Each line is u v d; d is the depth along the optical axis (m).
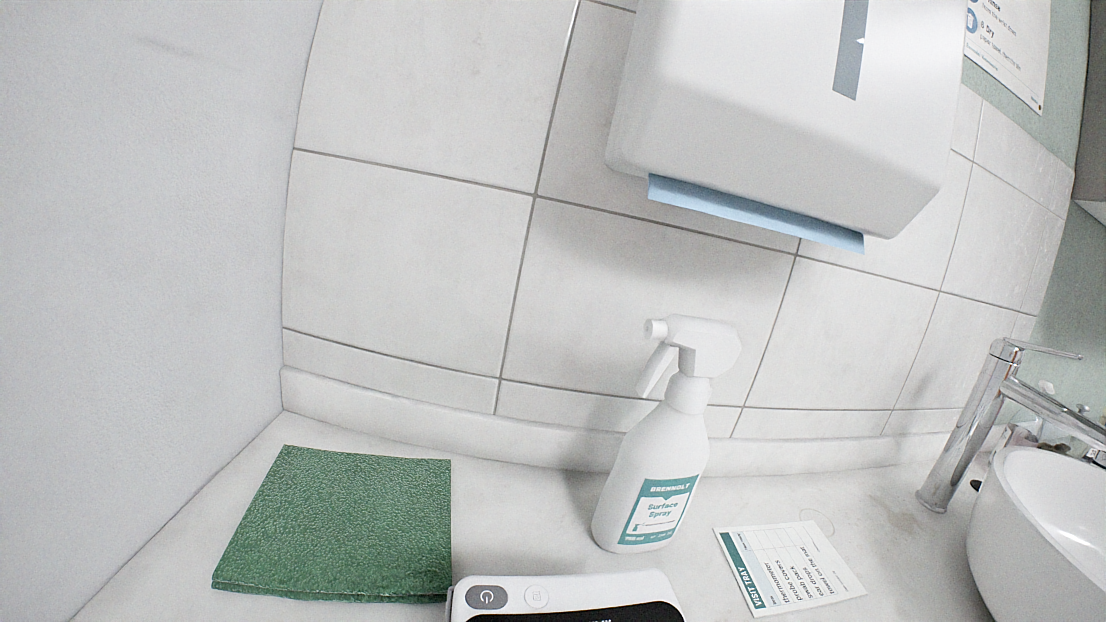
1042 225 0.423
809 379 0.408
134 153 0.149
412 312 0.347
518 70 0.317
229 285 0.253
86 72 0.109
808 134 0.222
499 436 0.370
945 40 0.217
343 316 0.340
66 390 0.115
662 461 0.267
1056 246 0.438
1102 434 0.200
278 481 0.247
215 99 0.202
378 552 0.221
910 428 0.456
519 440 0.373
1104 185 0.369
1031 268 0.436
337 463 0.292
